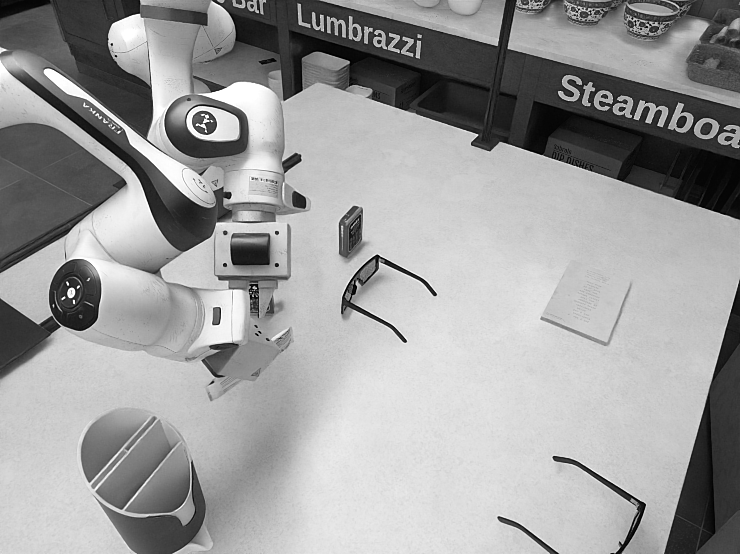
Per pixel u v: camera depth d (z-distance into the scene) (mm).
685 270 1245
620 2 2150
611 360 1056
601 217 1378
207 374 1007
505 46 1418
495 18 2104
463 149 1591
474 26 2038
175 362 1025
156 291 611
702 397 1001
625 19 1978
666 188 2347
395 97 2648
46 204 2567
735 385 1642
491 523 828
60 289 571
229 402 966
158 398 968
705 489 1660
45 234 1243
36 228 2441
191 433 922
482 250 1275
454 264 1239
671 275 1232
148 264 642
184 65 873
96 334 572
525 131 2108
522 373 1028
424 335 1088
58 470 869
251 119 812
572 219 1369
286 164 1473
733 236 1338
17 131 3023
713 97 1700
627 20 1967
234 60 3154
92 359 1025
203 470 876
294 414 953
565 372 1033
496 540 811
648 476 889
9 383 982
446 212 1375
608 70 1820
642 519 839
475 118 2708
